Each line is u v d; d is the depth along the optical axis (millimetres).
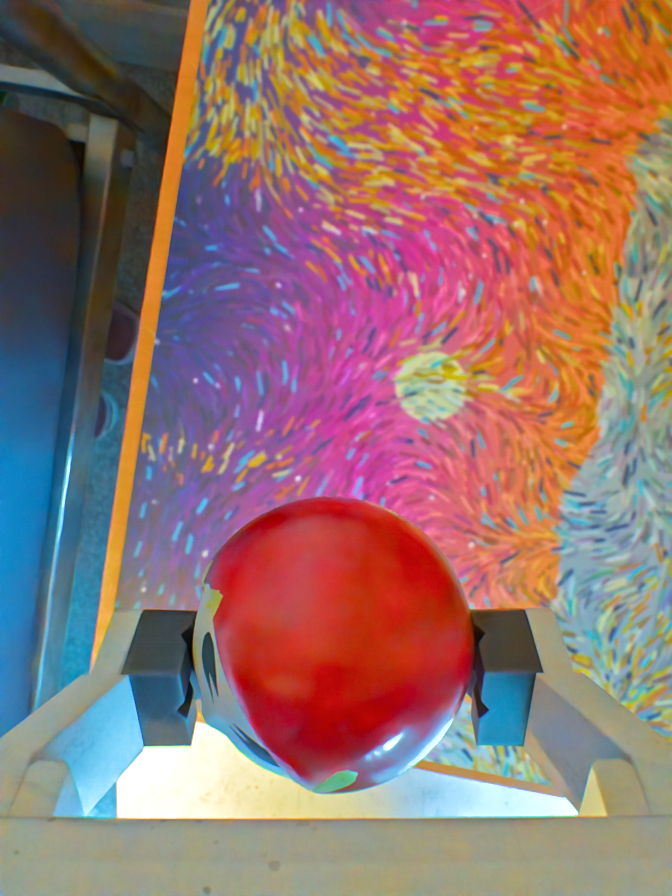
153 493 343
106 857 83
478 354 325
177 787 566
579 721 111
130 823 88
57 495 646
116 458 907
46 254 559
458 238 318
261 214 322
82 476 677
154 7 697
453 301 322
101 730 116
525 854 83
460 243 319
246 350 331
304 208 320
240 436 336
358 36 309
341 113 314
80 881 80
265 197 321
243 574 114
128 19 710
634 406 324
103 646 124
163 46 758
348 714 106
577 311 320
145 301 331
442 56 308
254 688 107
